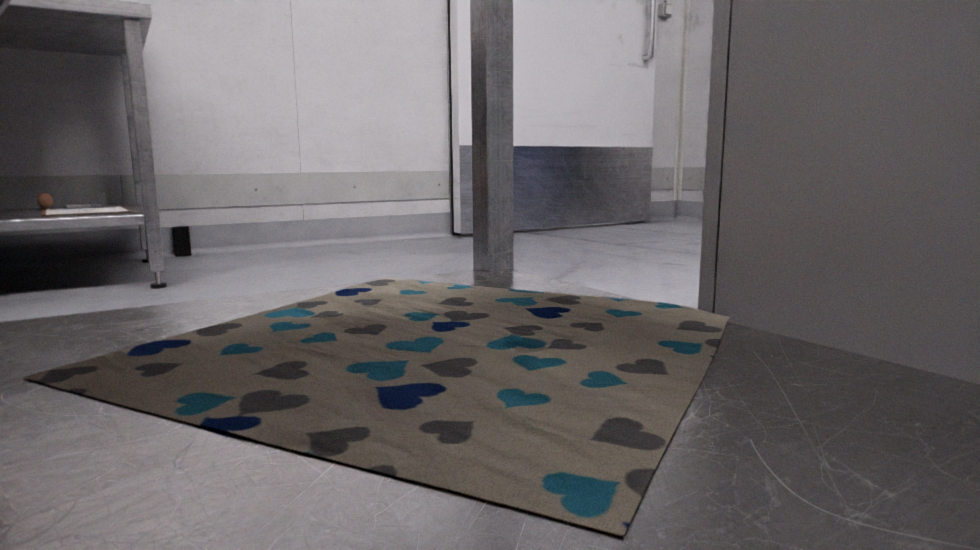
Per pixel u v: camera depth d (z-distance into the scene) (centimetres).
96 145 230.8
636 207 363.6
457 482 25.6
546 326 50.2
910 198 51.3
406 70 289.3
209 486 25.7
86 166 230.2
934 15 48.6
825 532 22.1
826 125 54.6
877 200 52.8
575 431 30.4
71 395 36.2
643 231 323.7
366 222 289.7
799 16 54.8
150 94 237.4
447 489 25.1
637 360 41.3
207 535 22.3
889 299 53.3
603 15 330.9
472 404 34.0
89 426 31.8
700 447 28.8
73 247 231.5
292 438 29.9
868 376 38.1
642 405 33.6
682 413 32.5
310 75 267.1
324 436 30.1
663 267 210.7
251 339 47.3
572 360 41.4
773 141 57.6
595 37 330.3
